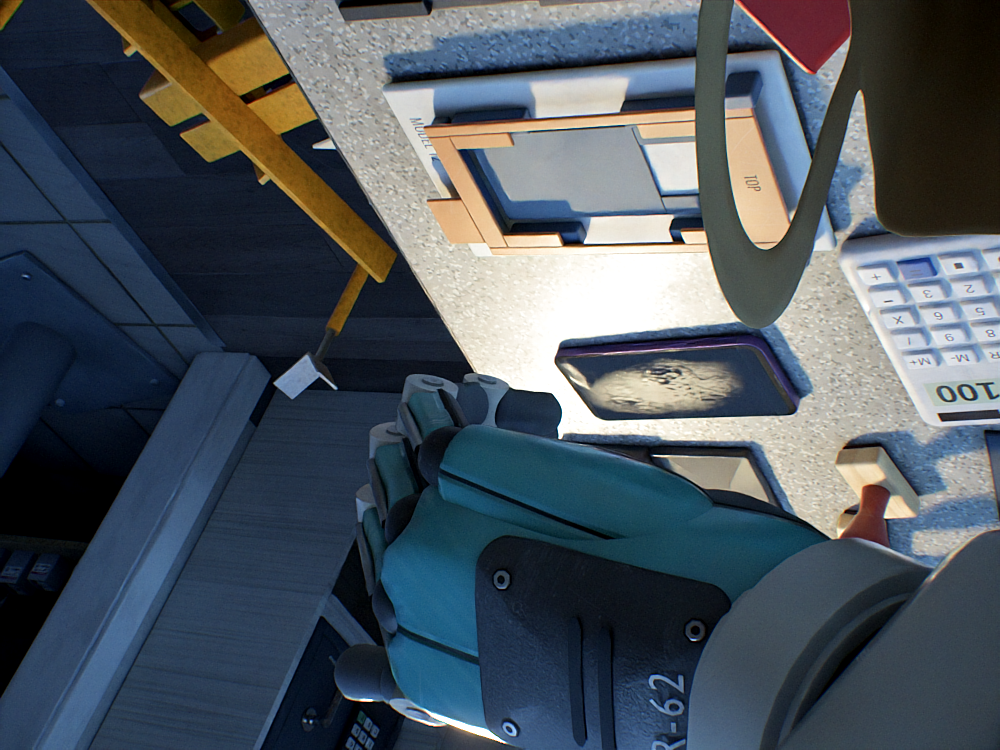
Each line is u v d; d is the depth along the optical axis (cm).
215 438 287.8
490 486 21.6
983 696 15.7
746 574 19.6
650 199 79.2
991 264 74.4
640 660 19.9
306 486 284.2
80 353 319.7
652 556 20.3
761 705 17.9
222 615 271.3
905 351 81.9
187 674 265.6
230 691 259.3
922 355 81.3
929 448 91.2
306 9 78.0
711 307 86.9
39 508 390.6
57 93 248.8
